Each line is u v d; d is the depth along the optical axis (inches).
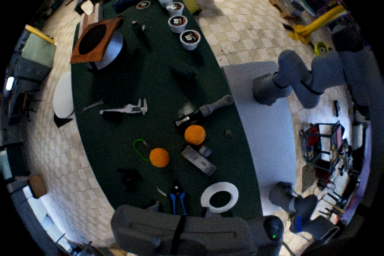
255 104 28.48
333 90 57.92
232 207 23.01
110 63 20.61
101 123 21.06
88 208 52.34
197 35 18.86
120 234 4.09
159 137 21.74
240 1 51.70
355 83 3.60
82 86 20.41
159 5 20.40
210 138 22.16
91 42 14.51
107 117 20.48
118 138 21.36
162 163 19.08
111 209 53.14
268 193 29.78
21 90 23.93
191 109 21.79
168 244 4.54
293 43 54.49
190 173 22.25
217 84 21.85
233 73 27.94
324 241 4.20
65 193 50.97
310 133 46.36
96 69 19.41
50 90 47.56
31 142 46.69
